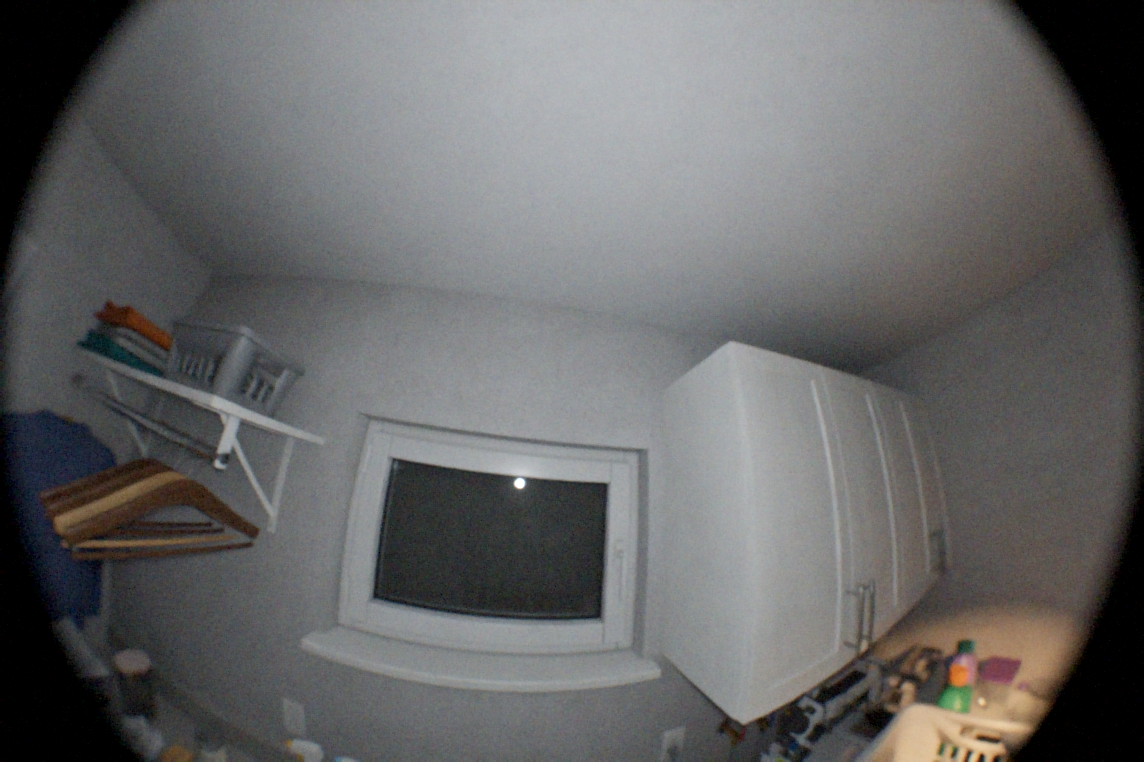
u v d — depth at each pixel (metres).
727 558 0.442
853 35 0.145
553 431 0.733
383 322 0.747
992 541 0.336
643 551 0.675
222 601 0.310
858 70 0.188
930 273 0.486
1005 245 0.265
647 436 0.783
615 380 0.834
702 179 0.466
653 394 0.843
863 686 0.281
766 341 0.992
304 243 0.603
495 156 0.452
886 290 0.610
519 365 0.788
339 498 0.543
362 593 0.489
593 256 0.698
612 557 0.666
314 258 0.665
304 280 0.736
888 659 0.533
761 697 0.267
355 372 0.670
